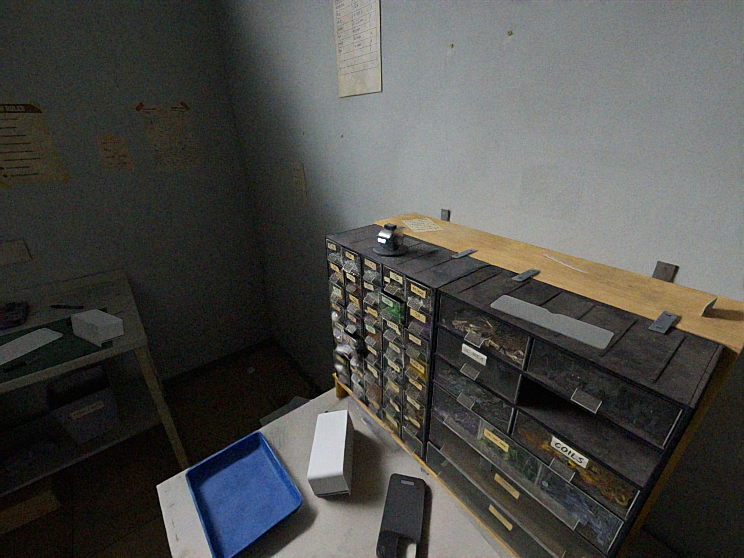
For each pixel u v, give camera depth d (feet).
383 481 2.535
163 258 6.012
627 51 1.663
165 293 6.223
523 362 1.492
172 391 6.762
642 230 1.820
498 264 2.025
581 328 1.402
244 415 6.192
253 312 7.496
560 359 1.479
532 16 1.939
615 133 1.792
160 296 6.187
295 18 3.734
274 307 7.325
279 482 2.528
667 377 1.146
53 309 4.711
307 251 5.205
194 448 5.586
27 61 4.292
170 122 5.420
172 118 5.420
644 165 1.736
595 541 1.458
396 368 2.291
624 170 1.807
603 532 1.457
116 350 3.911
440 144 2.693
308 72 3.832
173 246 6.049
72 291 5.198
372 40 2.931
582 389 1.315
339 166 3.881
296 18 3.719
